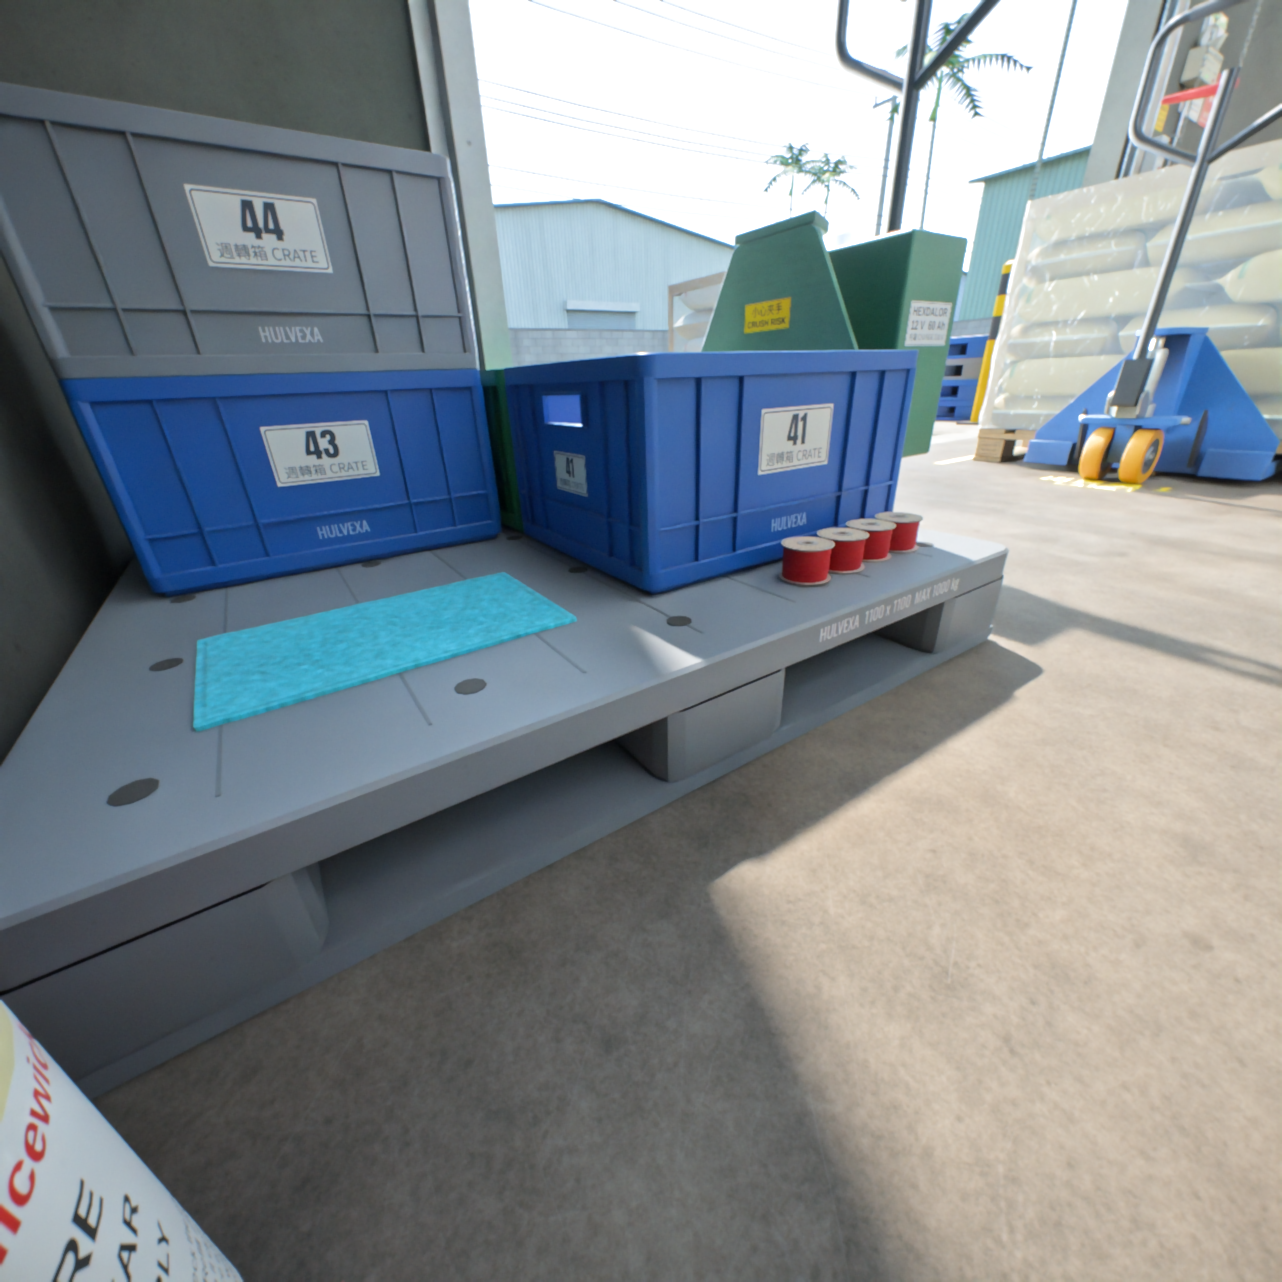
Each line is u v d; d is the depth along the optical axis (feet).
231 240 2.093
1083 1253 0.862
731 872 1.549
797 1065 1.110
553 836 1.600
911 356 2.495
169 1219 0.514
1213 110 4.839
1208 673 2.429
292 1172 0.987
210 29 3.460
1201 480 6.254
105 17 3.226
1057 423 7.085
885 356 2.399
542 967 1.317
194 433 2.227
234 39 3.528
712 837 1.670
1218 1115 1.012
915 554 2.533
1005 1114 1.025
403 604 2.143
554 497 2.635
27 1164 0.365
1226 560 3.767
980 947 1.322
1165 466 6.351
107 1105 1.092
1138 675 2.436
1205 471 6.002
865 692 2.289
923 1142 0.992
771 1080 1.089
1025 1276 0.842
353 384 2.445
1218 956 1.280
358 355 2.418
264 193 2.099
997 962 1.287
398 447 2.634
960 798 1.781
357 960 1.342
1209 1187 0.925
